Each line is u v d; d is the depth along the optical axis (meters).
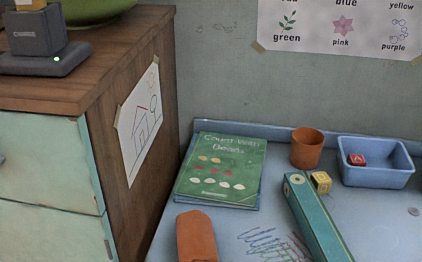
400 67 0.750
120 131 0.555
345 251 0.566
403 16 0.688
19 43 0.460
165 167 0.848
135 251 0.685
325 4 0.709
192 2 0.759
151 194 0.757
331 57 0.770
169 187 0.906
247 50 0.798
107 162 0.520
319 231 0.603
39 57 0.467
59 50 0.487
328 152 0.864
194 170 0.778
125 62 0.531
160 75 0.733
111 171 0.538
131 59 0.553
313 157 0.785
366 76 0.778
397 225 0.667
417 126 0.820
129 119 0.587
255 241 0.644
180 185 0.738
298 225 0.673
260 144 0.857
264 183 0.773
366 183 0.747
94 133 0.470
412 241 0.632
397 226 0.665
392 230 0.657
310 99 0.836
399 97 0.789
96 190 0.497
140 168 0.670
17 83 0.452
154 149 0.747
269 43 0.778
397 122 0.825
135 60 0.586
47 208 0.537
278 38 0.768
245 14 0.753
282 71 0.810
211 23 0.778
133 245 0.670
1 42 0.591
